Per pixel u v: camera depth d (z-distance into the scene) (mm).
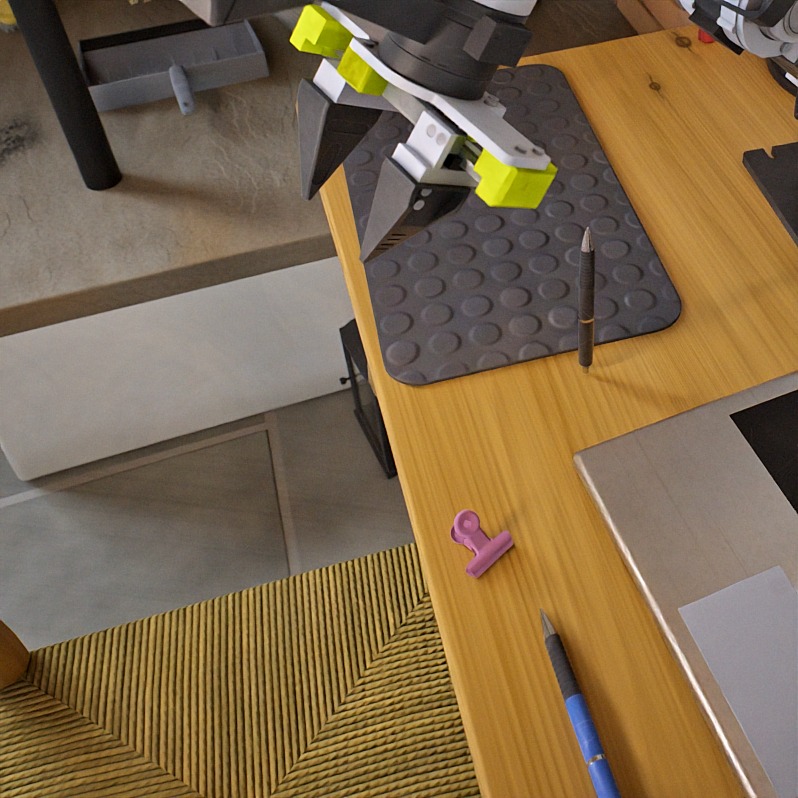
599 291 798
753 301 795
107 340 1414
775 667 573
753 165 905
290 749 839
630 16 1802
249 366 1533
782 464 667
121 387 1473
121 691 868
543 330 767
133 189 1472
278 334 1514
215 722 852
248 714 856
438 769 821
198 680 872
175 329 1443
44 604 1391
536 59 1048
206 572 1418
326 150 543
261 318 1484
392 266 818
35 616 1380
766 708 557
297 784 822
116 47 1738
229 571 1419
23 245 1388
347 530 1462
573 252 830
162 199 1456
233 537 1455
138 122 1590
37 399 1436
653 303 788
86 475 1535
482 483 674
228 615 914
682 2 644
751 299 796
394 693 863
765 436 683
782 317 783
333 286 1493
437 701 858
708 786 545
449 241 840
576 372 742
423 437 700
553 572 629
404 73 496
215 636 900
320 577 939
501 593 619
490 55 488
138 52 1728
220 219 1425
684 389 731
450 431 704
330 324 1537
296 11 1703
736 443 679
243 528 1465
